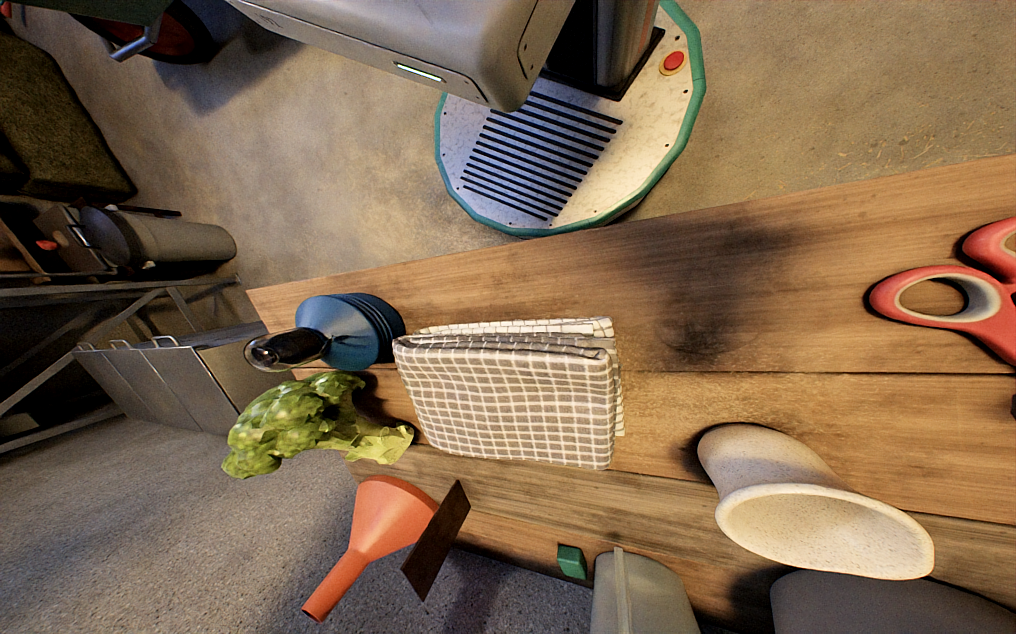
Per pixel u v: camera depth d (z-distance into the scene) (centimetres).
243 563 48.1
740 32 63.9
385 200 112.1
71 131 140.9
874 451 18.7
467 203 76.7
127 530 59.5
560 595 37.2
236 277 165.9
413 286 25.7
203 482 72.7
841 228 14.7
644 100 56.0
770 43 63.1
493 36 15.4
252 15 22.8
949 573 20.4
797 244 15.6
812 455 17.0
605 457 19.4
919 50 57.1
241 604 41.5
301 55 99.2
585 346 17.0
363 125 102.3
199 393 76.6
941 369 15.8
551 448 20.4
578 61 51.4
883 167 65.2
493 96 19.7
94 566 51.7
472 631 34.7
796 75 63.8
